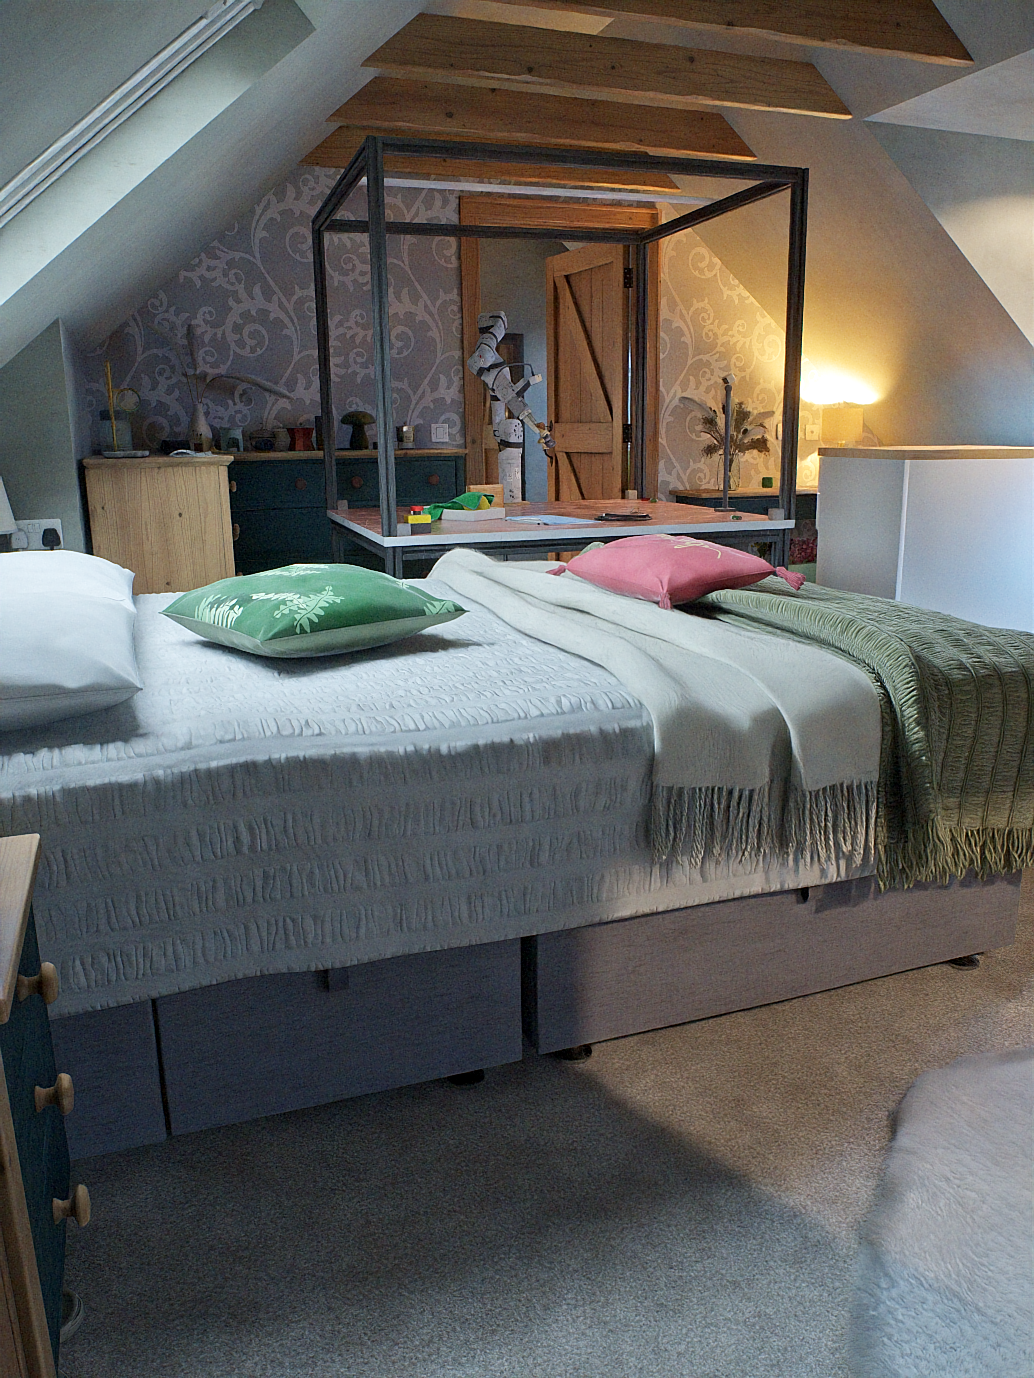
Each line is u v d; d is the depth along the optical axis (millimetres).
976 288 4289
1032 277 4297
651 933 1690
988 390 4878
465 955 1579
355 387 4950
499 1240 1344
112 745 1355
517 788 1496
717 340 5548
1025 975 1974
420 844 1467
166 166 2246
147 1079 1446
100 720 1495
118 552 3199
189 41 2102
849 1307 1222
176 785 1330
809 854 1715
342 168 4582
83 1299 1251
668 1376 1142
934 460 3953
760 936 1770
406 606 1916
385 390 2967
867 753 1644
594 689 1622
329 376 4026
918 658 1683
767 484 5679
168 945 1372
